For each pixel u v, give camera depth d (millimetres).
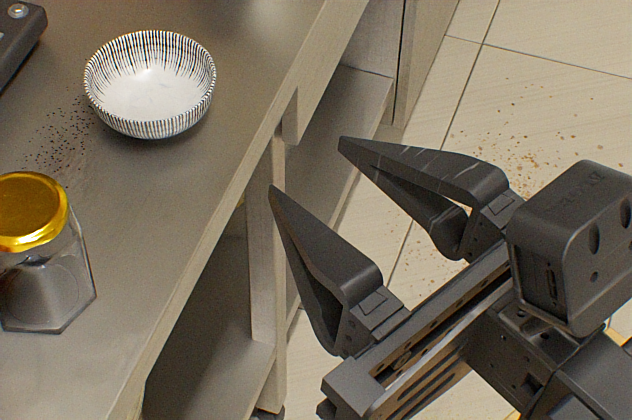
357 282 479
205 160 986
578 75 2178
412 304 1863
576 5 2294
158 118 1007
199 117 981
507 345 469
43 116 1013
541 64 2195
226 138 1001
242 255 1645
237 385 1518
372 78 1860
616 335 855
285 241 527
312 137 1782
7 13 1041
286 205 520
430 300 490
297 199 1708
